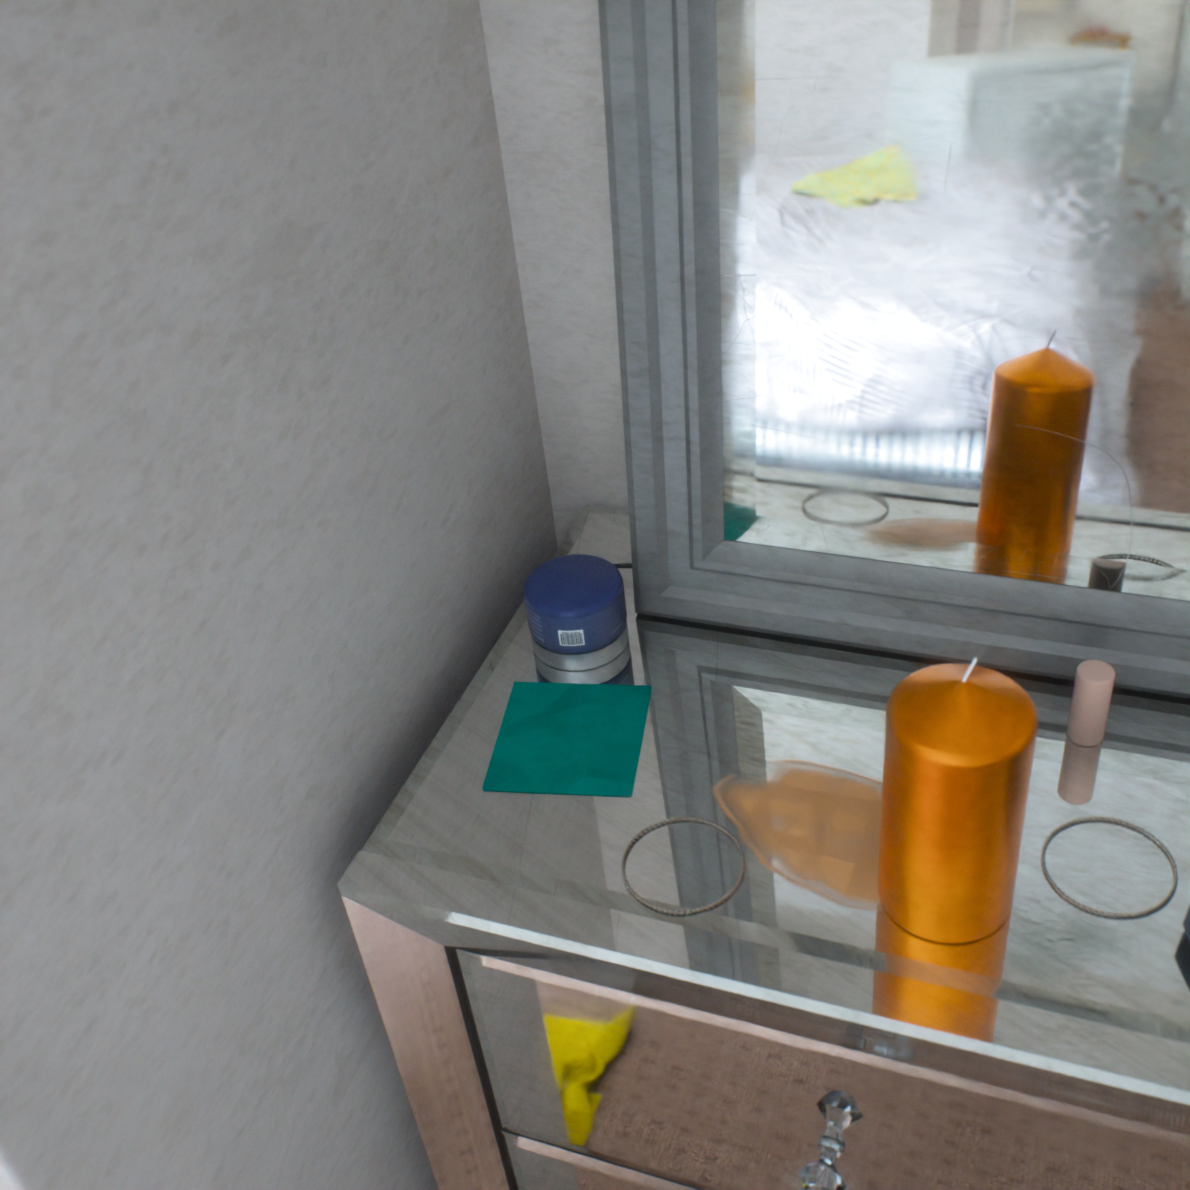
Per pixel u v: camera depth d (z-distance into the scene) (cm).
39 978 58.6
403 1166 98.0
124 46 55.4
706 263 77.2
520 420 98.6
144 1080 66.8
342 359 74.5
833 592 85.6
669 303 78.9
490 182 88.5
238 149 63.3
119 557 59.6
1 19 49.3
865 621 85.4
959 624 83.4
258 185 65.2
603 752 81.7
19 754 55.5
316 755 78.0
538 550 105.5
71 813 59.0
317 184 69.8
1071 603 80.2
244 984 74.2
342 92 70.8
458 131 83.4
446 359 86.2
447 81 81.2
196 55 59.6
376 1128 92.8
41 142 51.9
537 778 80.4
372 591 81.5
